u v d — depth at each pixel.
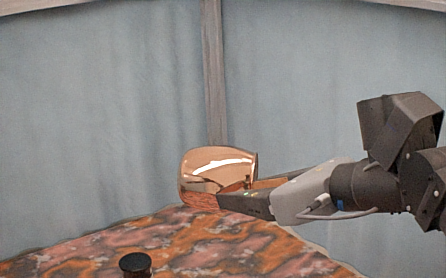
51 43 1.107
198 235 1.274
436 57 0.785
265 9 1.140
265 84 1.212
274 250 1.194
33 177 1.165
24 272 1.132
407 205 0.393
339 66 0.984
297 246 1.203
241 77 1.291
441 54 0.776
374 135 0.441
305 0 1.018
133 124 1.281
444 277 0.879
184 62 1.320
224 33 1.311
